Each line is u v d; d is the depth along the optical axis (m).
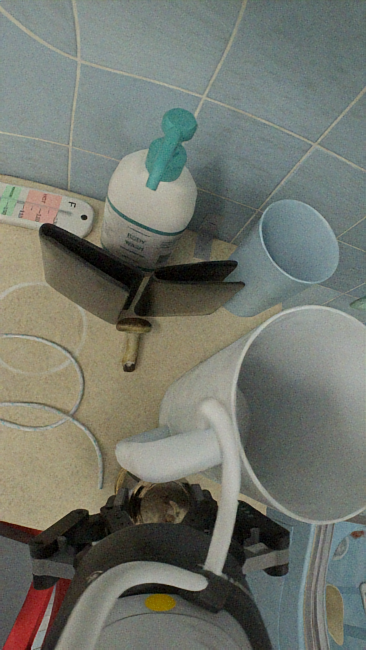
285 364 0.306
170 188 0.273
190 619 0.080
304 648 0.748
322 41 0.208
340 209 0.371
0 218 0.358
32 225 0.368
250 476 0.170
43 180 0.398
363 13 0.200
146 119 0.299
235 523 0.205
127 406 0.359
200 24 0.209
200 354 0.401
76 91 0.272
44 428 0.325
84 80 0.260
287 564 0.161
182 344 0.397
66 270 0.302
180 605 0.086
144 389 0.370
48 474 0.319
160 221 0.297
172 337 0.396
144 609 0.083
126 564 0.066
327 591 1.014
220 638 0.079
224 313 0.426
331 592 0.998
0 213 0.357
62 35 0.228
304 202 0.371
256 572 0.991
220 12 0.202
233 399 0.177
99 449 0.336
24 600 0.704
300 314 0.219
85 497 0.324
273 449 0.332
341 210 0.372
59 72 0.253
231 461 0.098
